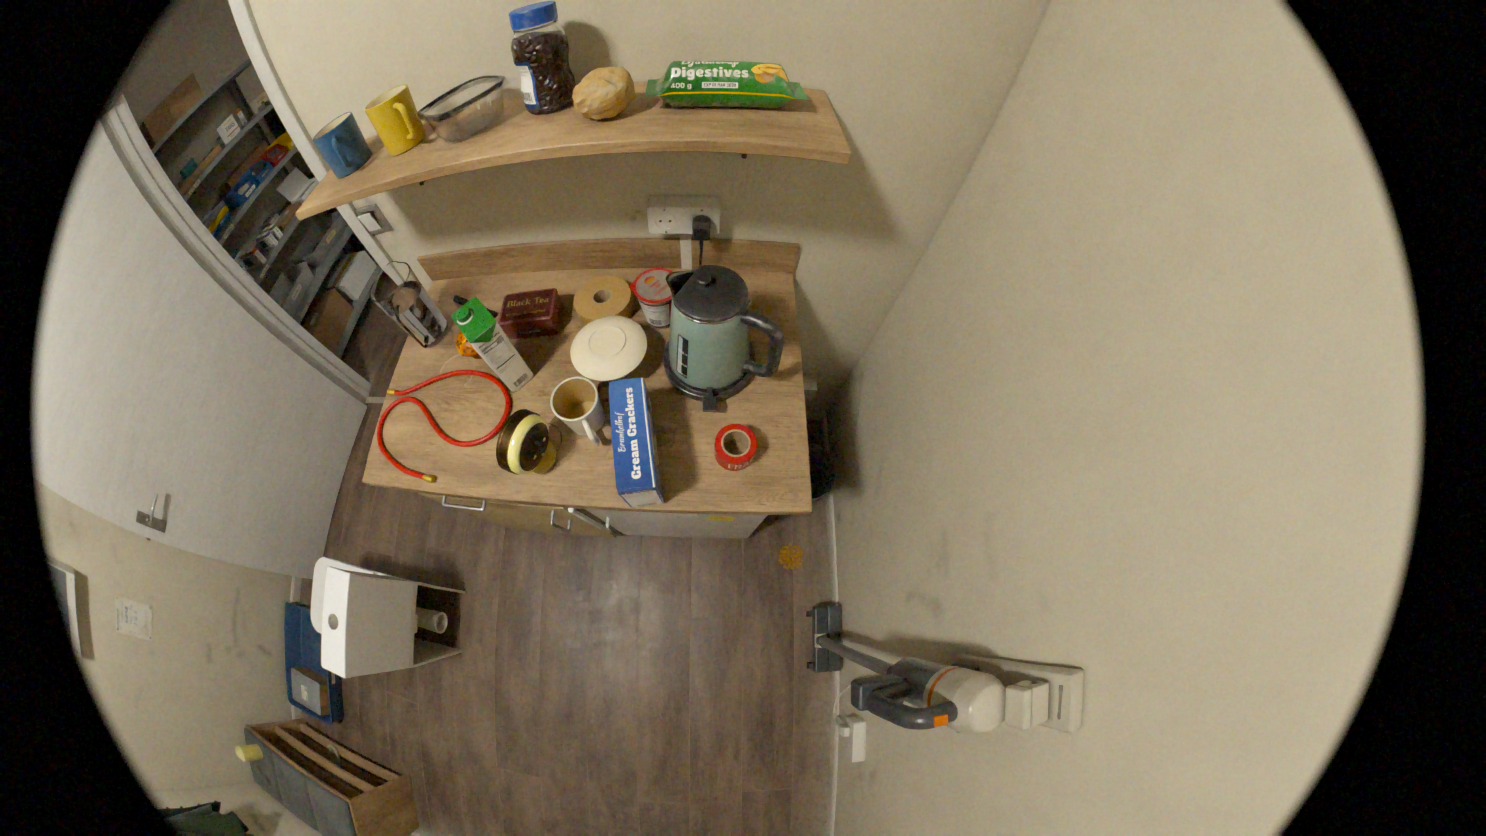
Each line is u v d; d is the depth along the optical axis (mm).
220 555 691
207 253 568
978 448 656
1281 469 126
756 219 789
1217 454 207
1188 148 180
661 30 425
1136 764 187
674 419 758
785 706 1262
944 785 534
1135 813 143
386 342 1807
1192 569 217
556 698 1220
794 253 862
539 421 636
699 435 747
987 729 378
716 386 744
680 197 725
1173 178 216
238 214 756
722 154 645
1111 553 339
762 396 787
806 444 751
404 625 945
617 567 1449
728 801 1087
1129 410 333
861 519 1228
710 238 837
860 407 1284
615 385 641
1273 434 138
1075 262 406
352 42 291
